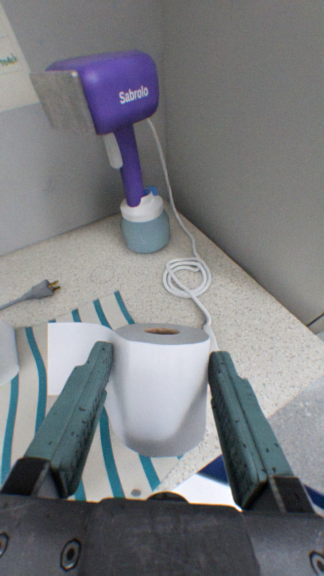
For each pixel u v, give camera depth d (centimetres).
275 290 34.2
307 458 82.0
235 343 27.8
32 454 6.6
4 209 38.5
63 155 36.9
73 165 38.9
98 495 19.5
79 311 33.1
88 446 8.9
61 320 32.3
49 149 35.3
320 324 29.1
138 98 20.7
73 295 35.5
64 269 39.8
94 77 17.2
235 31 21.6
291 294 31.3
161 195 53.9
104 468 20.7
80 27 27.0
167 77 34.6
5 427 23.8
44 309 34.2
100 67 17.3
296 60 18.1
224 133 29.2
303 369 25.0
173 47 30.4
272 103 21.6
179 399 11.2
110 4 26.8
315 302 28.0
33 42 26.1
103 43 29.2
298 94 19.2
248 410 8.8
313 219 23.3
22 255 43.7
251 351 26.9
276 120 22.1
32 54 26.8
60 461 6.5
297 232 25.8
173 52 30.8
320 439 85.3
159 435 11.1
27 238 44.7
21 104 29.6
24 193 38.2
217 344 27.9
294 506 5.8
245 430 8.0
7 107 29.1
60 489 7.1
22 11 23.9
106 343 12.5
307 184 22.2
